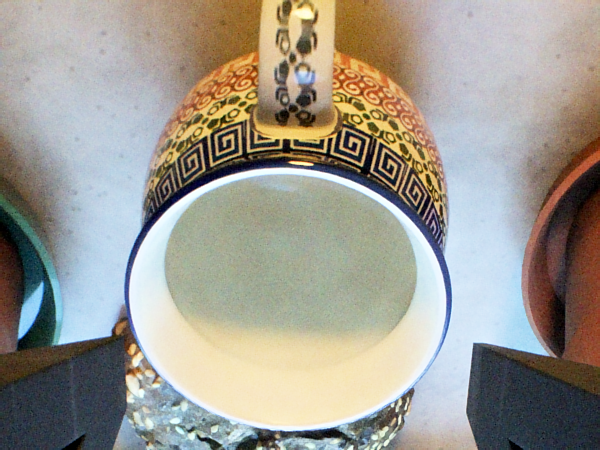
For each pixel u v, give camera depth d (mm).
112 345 118
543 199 328
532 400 105
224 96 244
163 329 258
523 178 322
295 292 321
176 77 295
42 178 320
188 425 357
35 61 290
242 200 318
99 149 313
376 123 242
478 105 303
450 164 319
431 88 299
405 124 252
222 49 289
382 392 268
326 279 323
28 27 281
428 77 297
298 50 213
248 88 243
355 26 284
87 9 278
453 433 407
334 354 291
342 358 285
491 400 120
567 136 311
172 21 282
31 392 91
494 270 349
